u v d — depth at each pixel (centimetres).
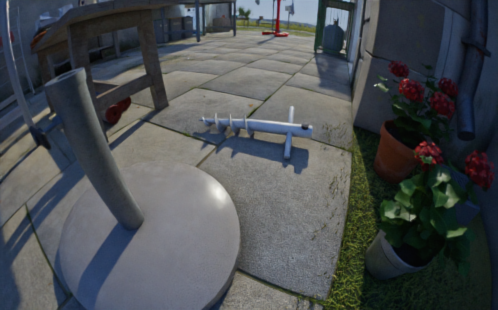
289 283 28.1
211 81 109.8
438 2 25.6
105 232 28.3
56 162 51.5
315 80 118.6
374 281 25.5
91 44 232.3
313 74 131.0
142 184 38.3
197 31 275.4
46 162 51.2
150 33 60.1
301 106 83.7
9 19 82.0
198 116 74.8
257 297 26.4
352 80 110.8
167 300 21.2
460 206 27.6
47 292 19.1
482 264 14.6
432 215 16.4
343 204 41.5
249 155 56.1
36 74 165.3
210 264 26.6
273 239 35.5
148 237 28.7
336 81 121.7
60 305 18.4
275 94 94.1
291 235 36.0
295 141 61.9
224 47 225.5
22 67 138.8
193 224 31.6
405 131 39.2
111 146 59.3
